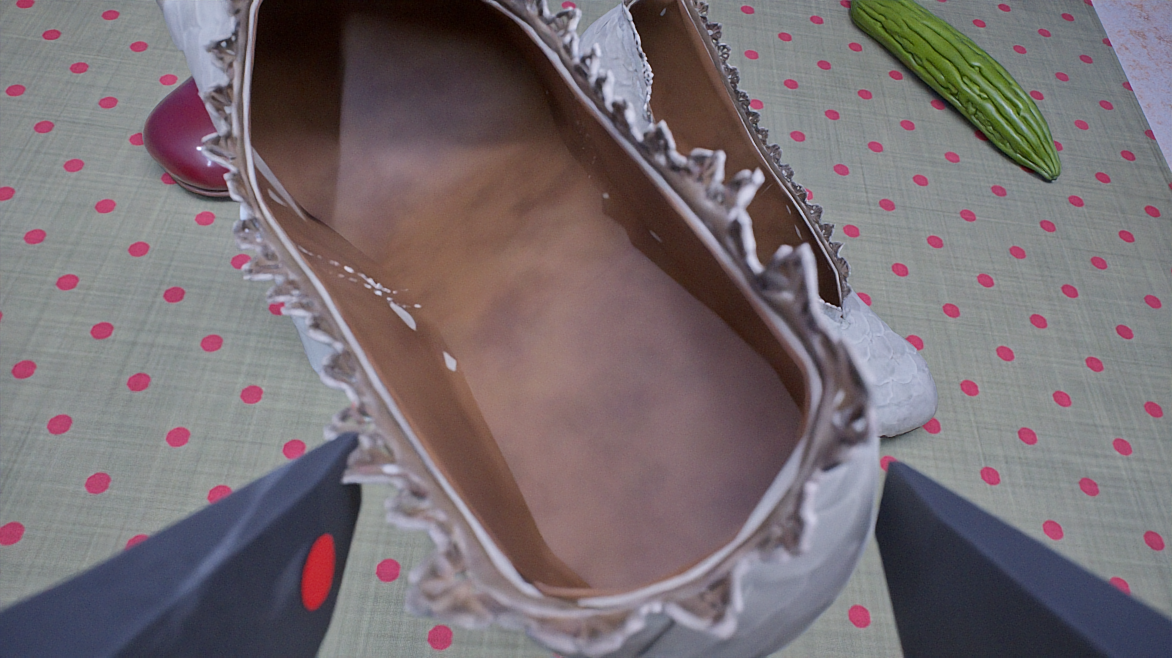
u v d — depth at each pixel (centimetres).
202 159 44.1
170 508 36.7
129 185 46.2
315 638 9.3
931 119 57.6
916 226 51.7
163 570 7.1
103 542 35.5
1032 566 7.9
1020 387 45.9
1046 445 44.0
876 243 50.5
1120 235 53.5
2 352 39.8
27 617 6.3
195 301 42.6
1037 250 51.8
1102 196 55.3
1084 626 6.9
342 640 34.5
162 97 50.1
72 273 42.6
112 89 50.0
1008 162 56.1
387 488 38.4
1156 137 59.7
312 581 9.0
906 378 40.1
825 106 57.0
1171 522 42.3
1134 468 43.9
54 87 49.5
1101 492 42.8
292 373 41.0
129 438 38.2
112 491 36.8
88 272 42.8
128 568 7.1
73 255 43.2
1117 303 50.2
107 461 37.5
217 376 40.4
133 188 46.1
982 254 51.1
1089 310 49.6
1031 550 8.2
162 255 43.9
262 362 41.1
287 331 42.3
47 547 35.2
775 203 42.2
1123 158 57.8
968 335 47.5
